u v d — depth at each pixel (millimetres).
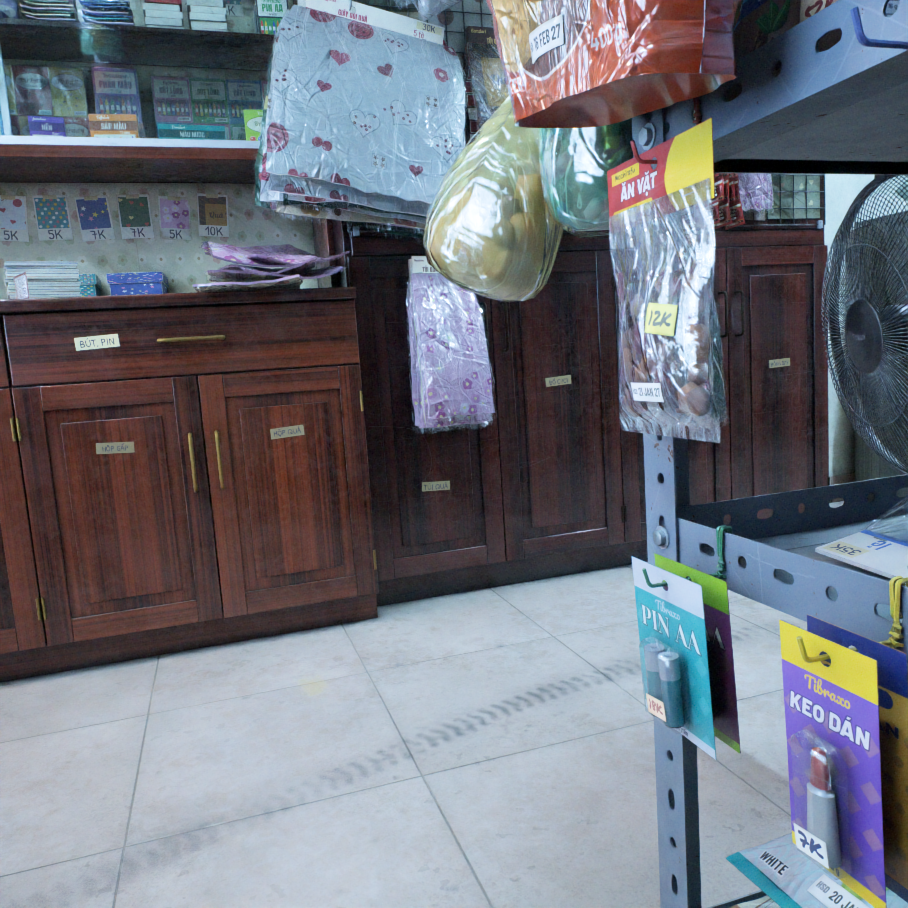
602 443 2209
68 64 2025
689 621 489
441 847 1038
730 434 2338
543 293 2100
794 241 2339
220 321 1747
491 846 1033
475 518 2109
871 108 446
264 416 1801
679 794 600
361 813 1129
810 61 405
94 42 1924
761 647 1636
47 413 1661
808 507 646
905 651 386
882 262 1042
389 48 1803
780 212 2311
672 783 608
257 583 1839
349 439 1867
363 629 1916
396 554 2048
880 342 1071
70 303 1637
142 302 1681
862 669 355
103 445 1698
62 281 1781
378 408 1986
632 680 1517
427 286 1905
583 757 1243
